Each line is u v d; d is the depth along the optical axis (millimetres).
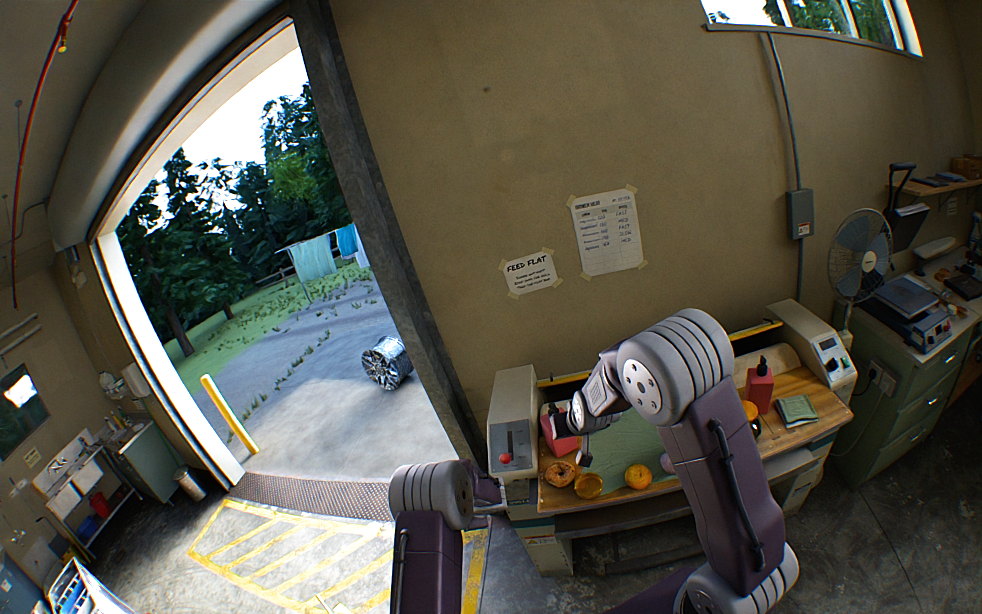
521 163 1102
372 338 5128
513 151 1089
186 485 2151
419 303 1356
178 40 642
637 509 961
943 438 595
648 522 897
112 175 1072
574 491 825
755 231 1066
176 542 1706
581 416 492
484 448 1650
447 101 1039
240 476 2555
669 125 974
